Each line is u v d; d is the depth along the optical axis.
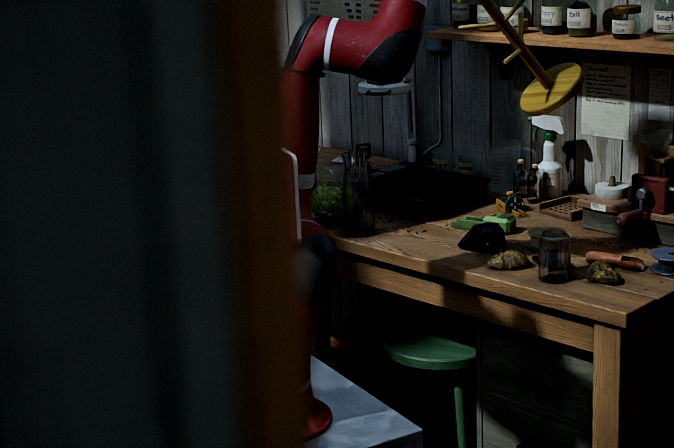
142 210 0.211
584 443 2.477
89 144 0.200
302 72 2.184
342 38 2.159
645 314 2.246
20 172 0.192
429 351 2.843
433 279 2.612
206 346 0.226
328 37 2.163
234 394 0.234
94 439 0.213
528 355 2.533
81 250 0.203
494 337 2.596
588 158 3.003
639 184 2.573
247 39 0.221
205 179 0.218
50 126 0.194
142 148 0.211
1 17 0.185
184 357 0.223
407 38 2.150
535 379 2.535
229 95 0.220
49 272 0.199
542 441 2.564
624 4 2.820
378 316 3.761
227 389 0.232
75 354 0.206
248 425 0.241
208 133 0.217
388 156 3.549
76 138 0.198
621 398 2.289
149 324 0.217
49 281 0.200
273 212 0.234
